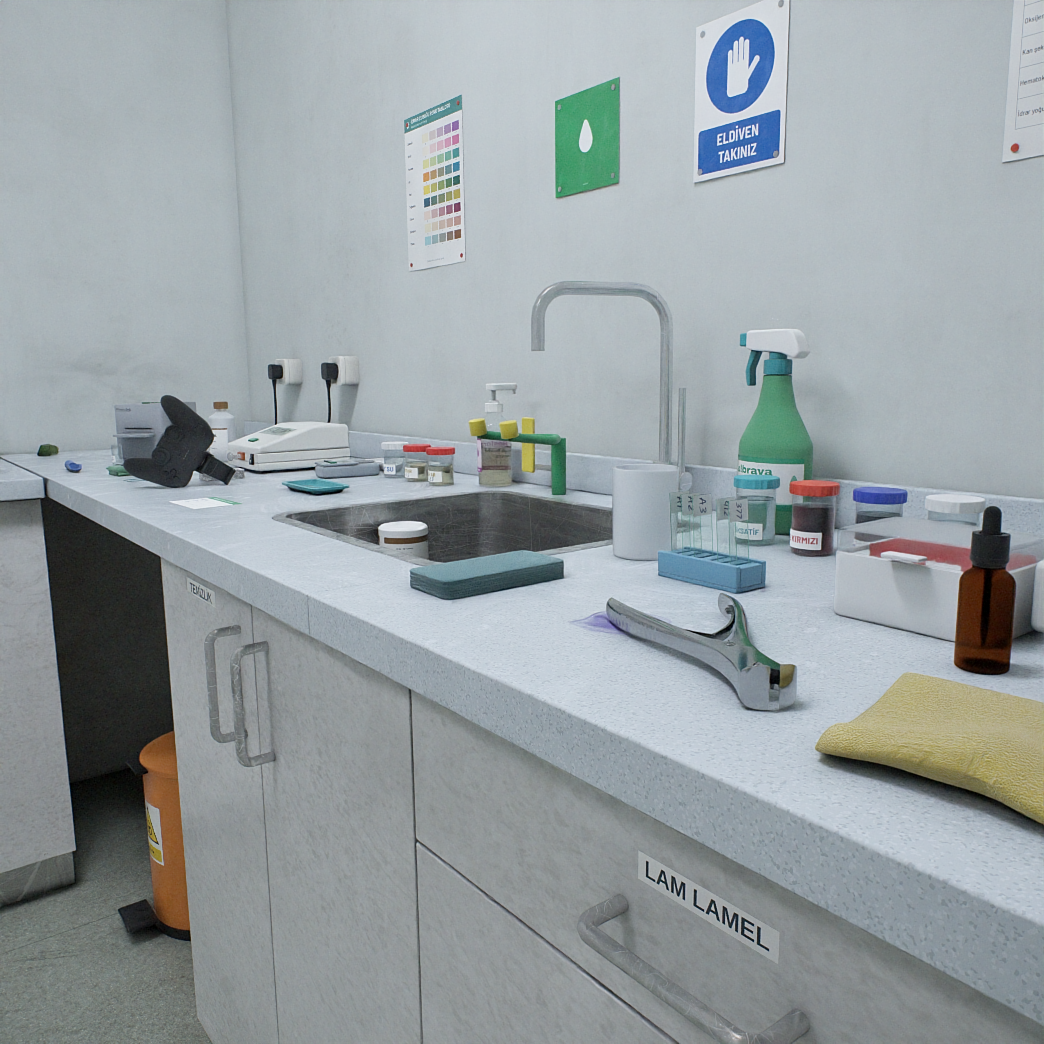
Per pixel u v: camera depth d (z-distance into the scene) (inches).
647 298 46.63
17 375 89.13
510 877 25.21
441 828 28.05
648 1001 21.07
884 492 33.94
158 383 97.44
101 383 93.94
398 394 76.58
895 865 14.15
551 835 23.43
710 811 17.20
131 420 79.99
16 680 70.03
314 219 85.59
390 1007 32.49
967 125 37.12
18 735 70.60
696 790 17.44
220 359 101.22
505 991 26.09
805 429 41.20
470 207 65.38
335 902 35.51
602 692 21.48
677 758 17.82
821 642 25.21
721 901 18.83
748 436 42.23
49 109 88.02
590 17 53.64
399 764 29.84
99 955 67.22
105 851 81.92
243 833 43.77
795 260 44.30
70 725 94.98
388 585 32.52
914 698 19.54
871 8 39.82
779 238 44.89
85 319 92.26
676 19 48.52
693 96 48.18
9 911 72.88
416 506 54.18
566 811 22.80
